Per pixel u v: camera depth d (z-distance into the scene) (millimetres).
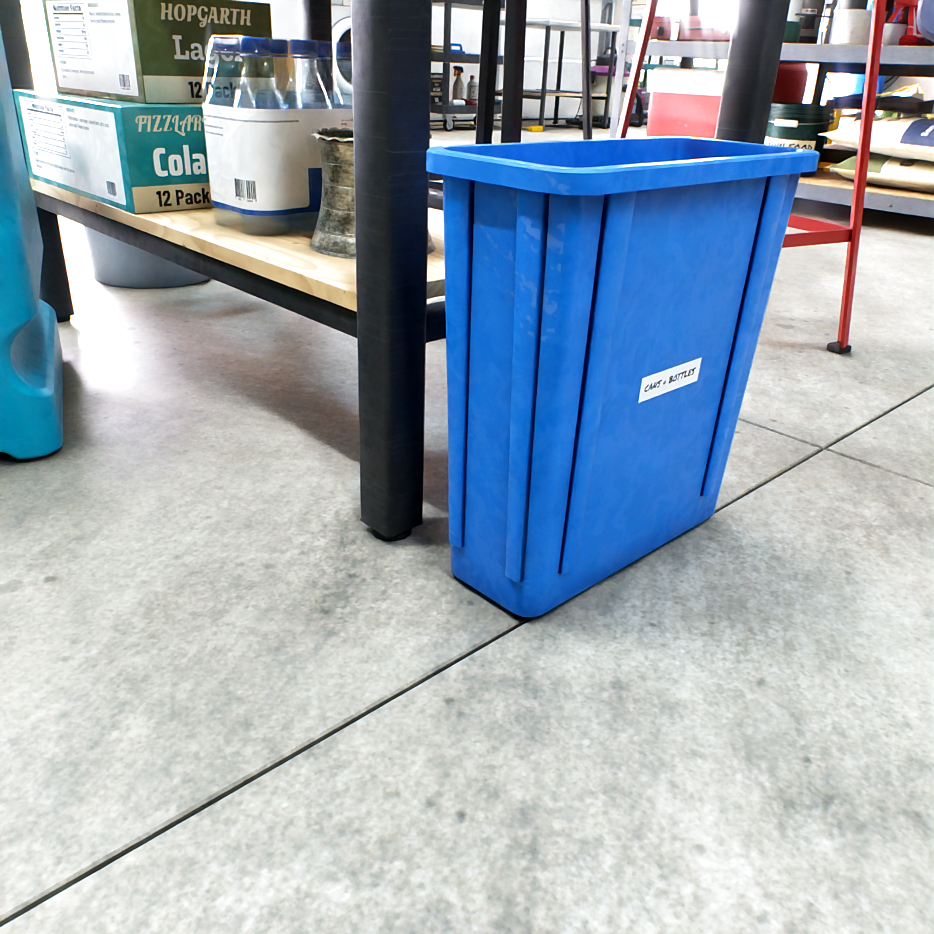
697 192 660
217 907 486
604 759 603
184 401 1179
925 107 3068
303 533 869
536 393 638
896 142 2677
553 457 664
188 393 1207
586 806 564
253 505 918
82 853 515
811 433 1169
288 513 905
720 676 691
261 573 799
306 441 1075
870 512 963
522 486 676
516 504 687
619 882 512
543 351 620
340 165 883
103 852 516
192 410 1151
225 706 636
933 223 2948
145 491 937
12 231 895
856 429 1196
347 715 632
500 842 535
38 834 526
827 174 3149
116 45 1103
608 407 690
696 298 721
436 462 1035
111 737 602
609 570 803
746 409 1242
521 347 626
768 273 796
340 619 739
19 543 829
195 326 1499
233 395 1208
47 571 787
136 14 1053
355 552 840
